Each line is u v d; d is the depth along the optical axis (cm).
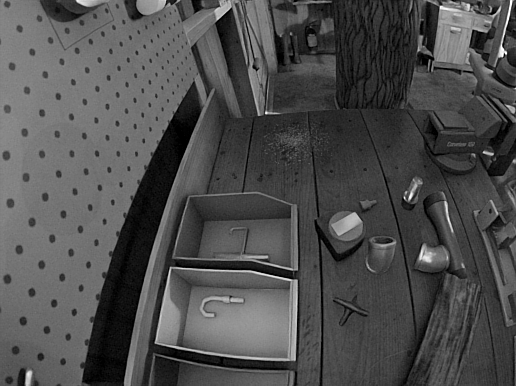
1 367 7.8
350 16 48.5
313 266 36.8
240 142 58.6
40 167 14.9
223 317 33.7
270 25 253.0
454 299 22.8
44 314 13.2
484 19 159.6
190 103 53.7
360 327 29.3
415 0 40.0
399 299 30.3
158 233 33.5
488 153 145.9
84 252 19.4
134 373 21.5
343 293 33.1
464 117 38.5
